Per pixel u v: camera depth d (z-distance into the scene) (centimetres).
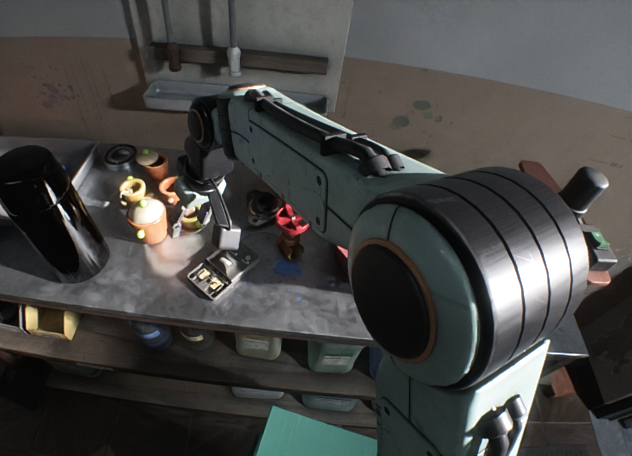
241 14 60.7
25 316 89.0
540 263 9.2
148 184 78.4
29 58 69.5
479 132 78.0
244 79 70.9
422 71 68.2
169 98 71.9
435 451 12.6
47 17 62.6
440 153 83.6
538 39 60.5
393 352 11.3
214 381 89.8
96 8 61.5
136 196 71.5
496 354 8.9
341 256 63.9
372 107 75.6
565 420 136.1
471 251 8.6
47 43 66.9
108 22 63.7
